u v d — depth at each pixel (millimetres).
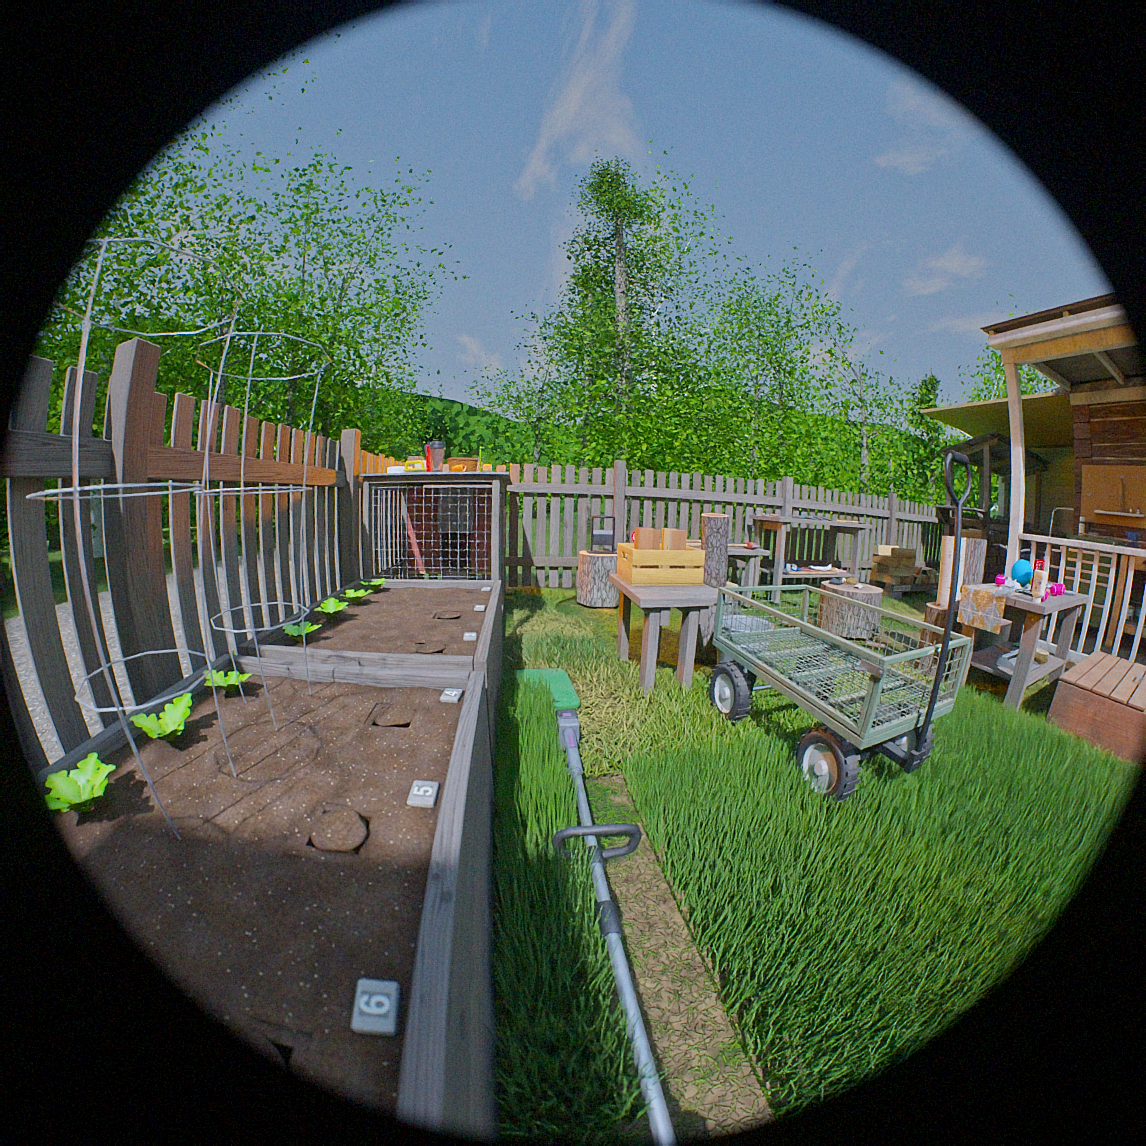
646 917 662
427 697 888
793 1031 307
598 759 1277
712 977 470
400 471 2274
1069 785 555
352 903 311
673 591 1814
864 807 833
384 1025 169
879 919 454
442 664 1037
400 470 2273
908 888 532
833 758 924
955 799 727
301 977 192
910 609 3260
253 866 307
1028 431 3497
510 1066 292
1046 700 1148
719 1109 214
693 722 1447
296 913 269
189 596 812
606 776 1226
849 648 891
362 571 2379
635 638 2682
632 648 2488
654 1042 355
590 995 430
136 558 543
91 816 230
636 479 3844
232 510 1030
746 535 4112
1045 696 1177
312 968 209
